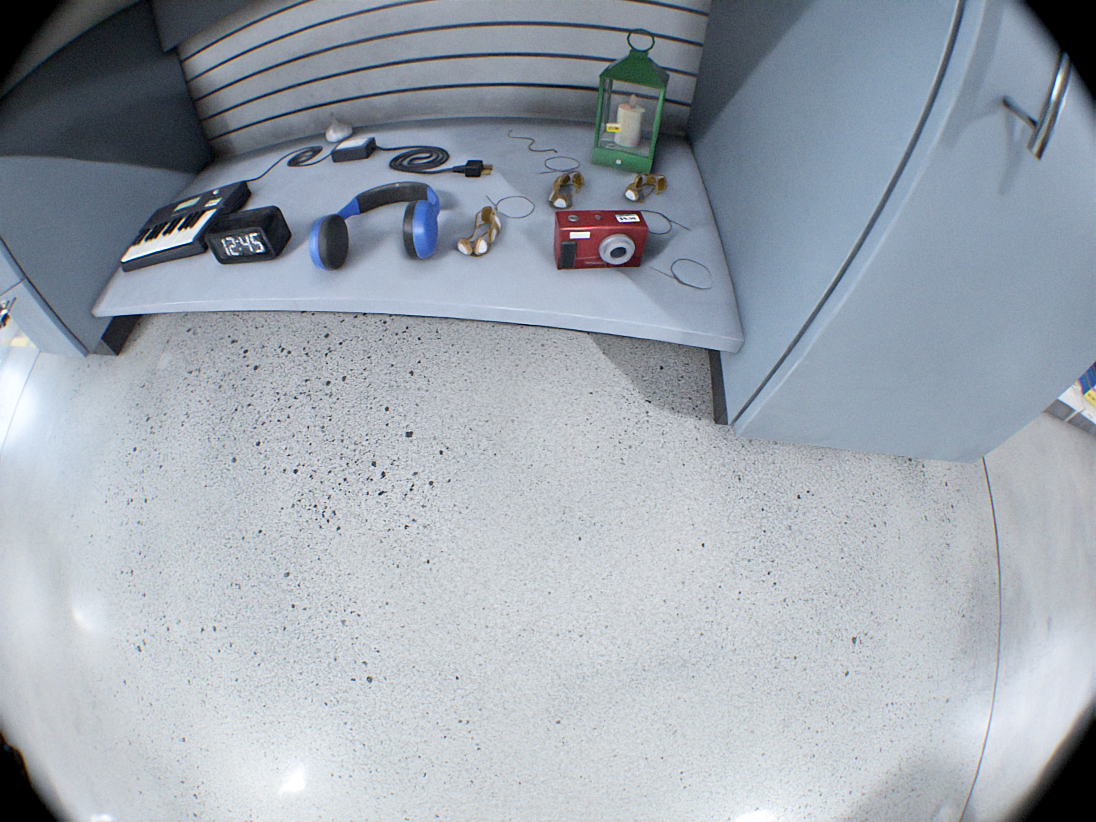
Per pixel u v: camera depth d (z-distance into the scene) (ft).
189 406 1.905
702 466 1.804
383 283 1.577
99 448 1.724
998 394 0.912
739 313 1.533
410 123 2.413
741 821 0.980
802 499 1.719
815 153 0.862
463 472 1.779
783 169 1.081
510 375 2.015
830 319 0.899
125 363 2.077
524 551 1.624
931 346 0.856
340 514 1.667
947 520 1.604
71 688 0.818
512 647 1.437
